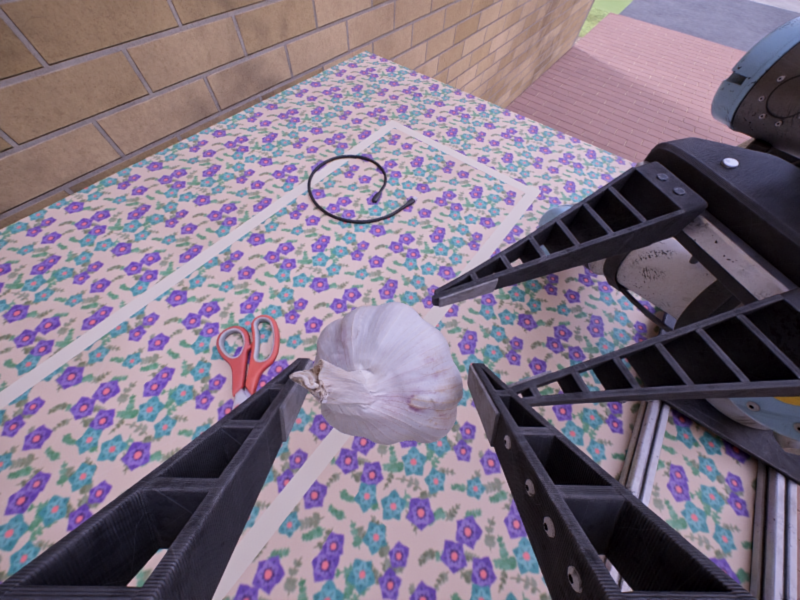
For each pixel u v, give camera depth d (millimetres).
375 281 426
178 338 366
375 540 279
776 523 289
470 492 303
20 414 314
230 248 440
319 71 810
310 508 288
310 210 488
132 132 558
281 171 532
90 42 457
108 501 282
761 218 111
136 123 556
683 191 125
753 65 188
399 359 91
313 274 425
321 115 629
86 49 458
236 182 511
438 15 1082
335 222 478
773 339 105
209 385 340
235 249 439
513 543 284
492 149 605
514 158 594
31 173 483
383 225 481
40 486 284
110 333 364
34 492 282
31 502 278
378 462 312
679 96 2615
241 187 506
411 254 455
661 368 98
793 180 117
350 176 537
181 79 574
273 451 67
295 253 442
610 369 101
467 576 270
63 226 441
